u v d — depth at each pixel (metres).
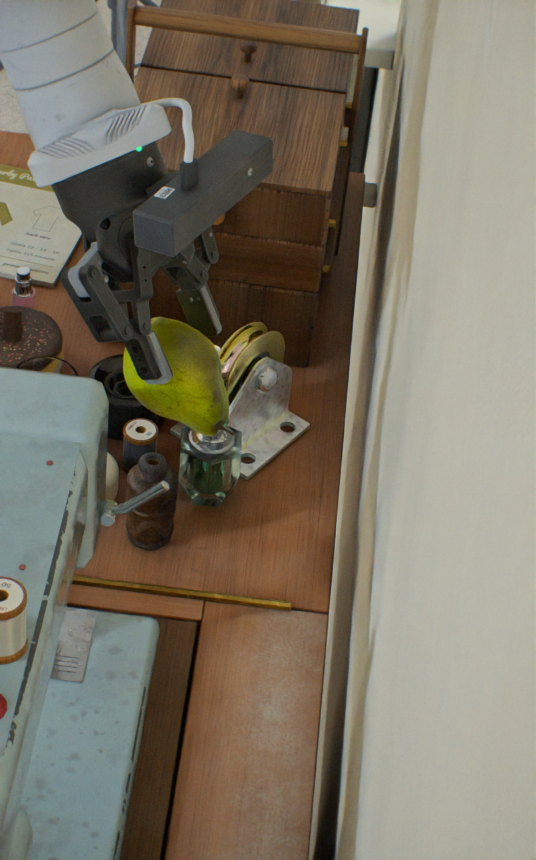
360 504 1.470
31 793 1.184
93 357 1.568
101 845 1.158
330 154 1.492
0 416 1.112
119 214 1.142
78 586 1.362
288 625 1.351
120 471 1.462
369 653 1.119
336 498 1.461
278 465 1.484
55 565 1.031
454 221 0.875
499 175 0.689
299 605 1.368
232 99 1.544
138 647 1.287
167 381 1.180
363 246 2.195
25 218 1.705
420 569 0.826
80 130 1.088
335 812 1.278
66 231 1.695
